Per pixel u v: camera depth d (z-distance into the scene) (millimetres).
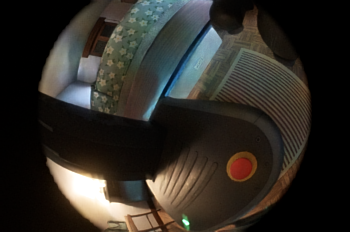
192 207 89
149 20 170
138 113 431
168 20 193
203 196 88
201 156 125
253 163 54
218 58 390
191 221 63
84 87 1402
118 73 270
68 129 68
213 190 82
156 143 221
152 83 362
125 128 166
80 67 1143
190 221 64
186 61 393
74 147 76
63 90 631
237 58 281
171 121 217
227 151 93
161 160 217
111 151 147
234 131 92
